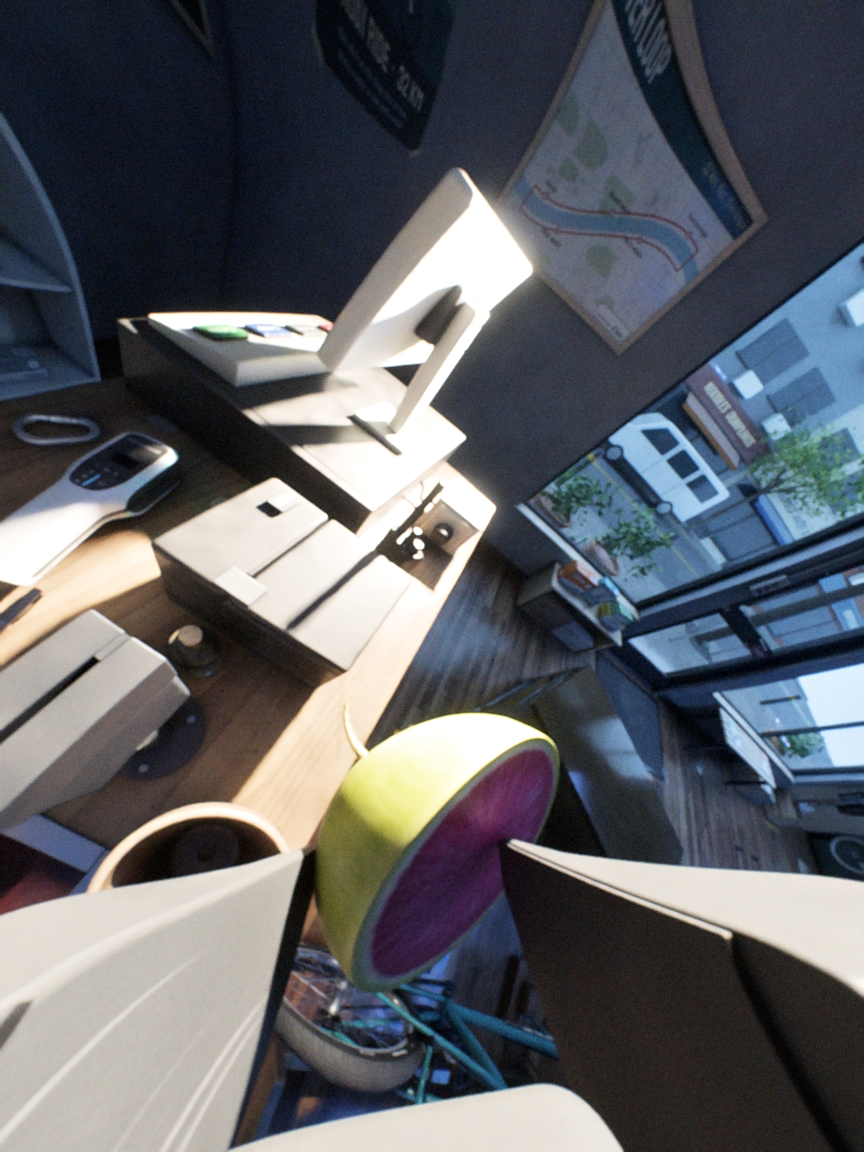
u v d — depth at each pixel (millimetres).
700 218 814
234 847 220
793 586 1694
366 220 1130
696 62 657
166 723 236
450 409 1671
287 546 261
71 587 241
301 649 234
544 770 86
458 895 66
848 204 711
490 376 1478
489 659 1805
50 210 693
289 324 415
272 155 1023
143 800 207
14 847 152
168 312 1403
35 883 149
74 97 764
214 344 307
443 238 194
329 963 736
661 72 676
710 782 2728
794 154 691
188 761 236
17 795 74
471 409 1632
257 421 326
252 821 174
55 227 716
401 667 399
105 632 108
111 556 271
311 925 806
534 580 2257
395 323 284
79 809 182
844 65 631
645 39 662
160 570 229
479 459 1830
